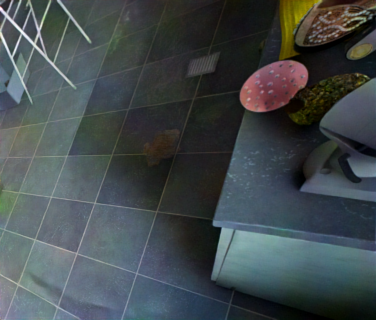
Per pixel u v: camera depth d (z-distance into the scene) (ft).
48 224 5.898
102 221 4.964
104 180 5.263
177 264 3.844
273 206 1.230
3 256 6.576
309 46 1.311
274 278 2.036
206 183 3.956
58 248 5.463
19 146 7.828
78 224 5.325
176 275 3.803
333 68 1.256
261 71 1.293
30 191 6.739
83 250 5.029
